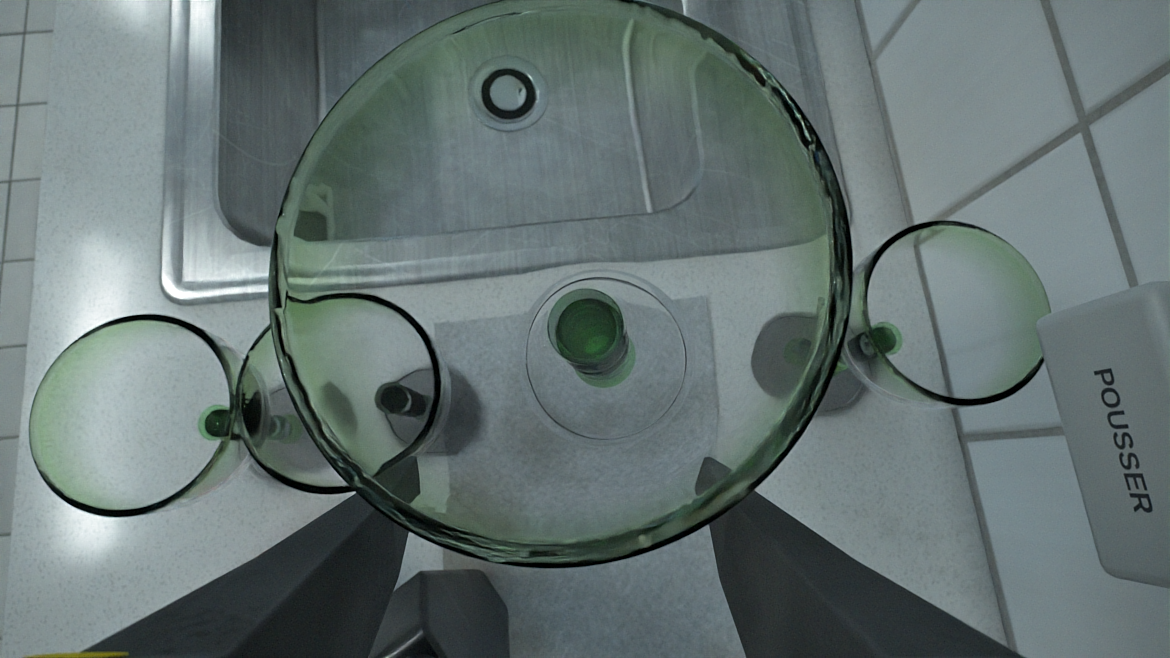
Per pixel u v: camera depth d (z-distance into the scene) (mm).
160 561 393
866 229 450
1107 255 296
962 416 415
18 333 1333
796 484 410
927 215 431
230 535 397
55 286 431
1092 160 300
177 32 472
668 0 527
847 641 74
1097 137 295
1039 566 360
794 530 96
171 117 456
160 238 440
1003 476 382
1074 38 302
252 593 77
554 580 392
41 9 1506
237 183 477
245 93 504
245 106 502
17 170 1414
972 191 384
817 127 464
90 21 477
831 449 415
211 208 443
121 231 441
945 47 395
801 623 85
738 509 104
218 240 438
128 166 451
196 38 473
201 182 447
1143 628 297
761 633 97
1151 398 177
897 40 445
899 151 456
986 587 398
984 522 406
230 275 432
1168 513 175
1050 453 343
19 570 391
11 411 1296
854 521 405
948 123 399
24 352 1323
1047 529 351
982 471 401
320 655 86
